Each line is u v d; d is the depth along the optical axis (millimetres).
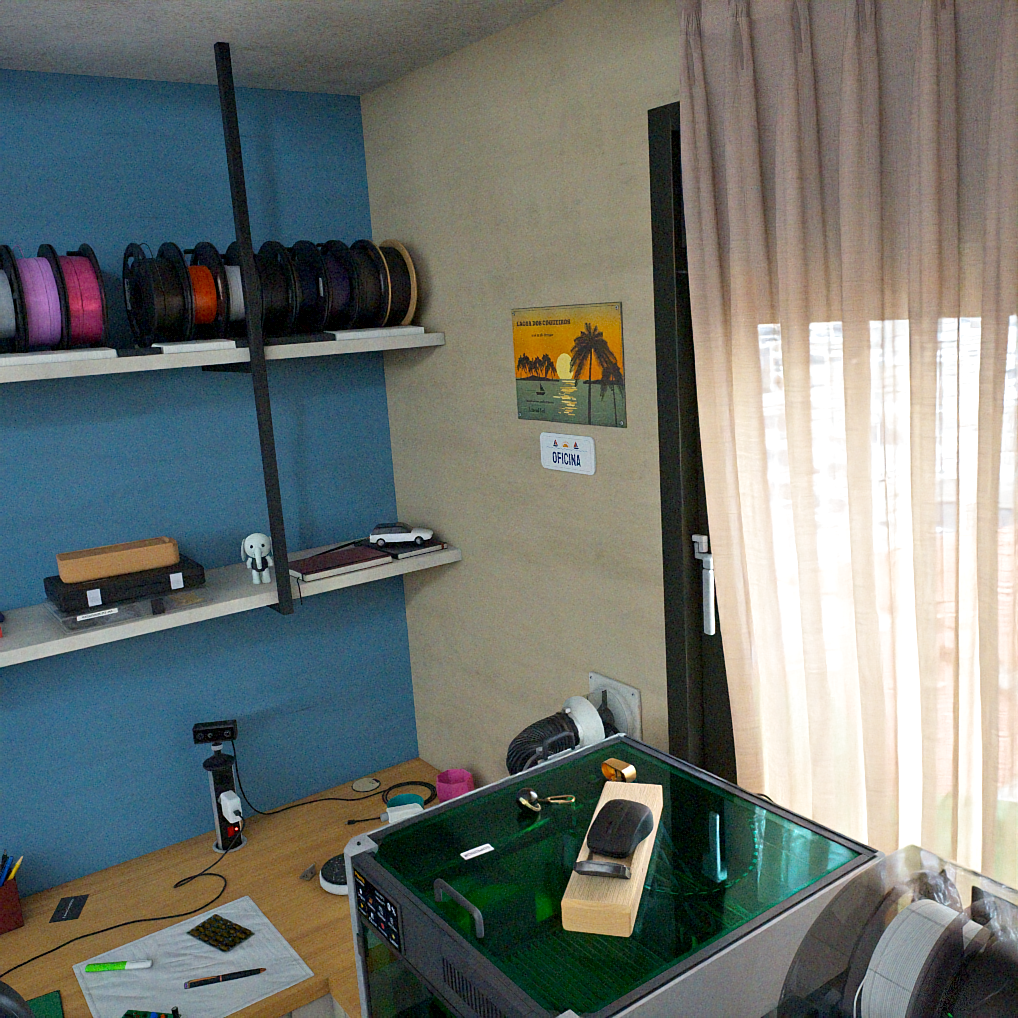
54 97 1873
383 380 2358
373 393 2347
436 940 1114
